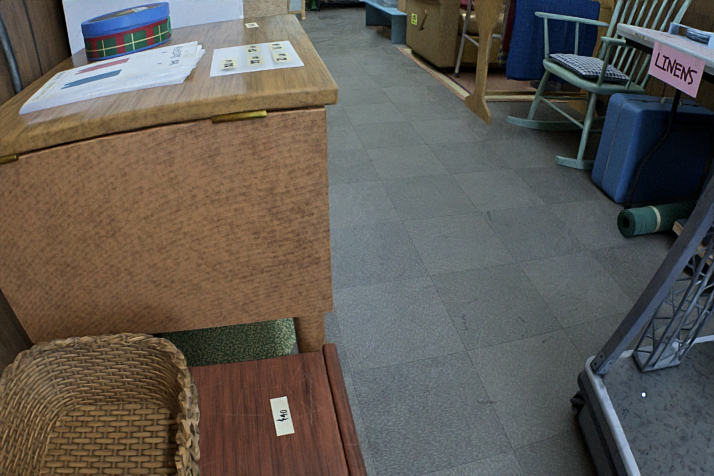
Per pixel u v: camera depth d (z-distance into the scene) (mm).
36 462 358
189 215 443
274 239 482
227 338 824
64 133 358
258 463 432
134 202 419
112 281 467
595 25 2165
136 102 386
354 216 1646
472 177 1894
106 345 416
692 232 638
